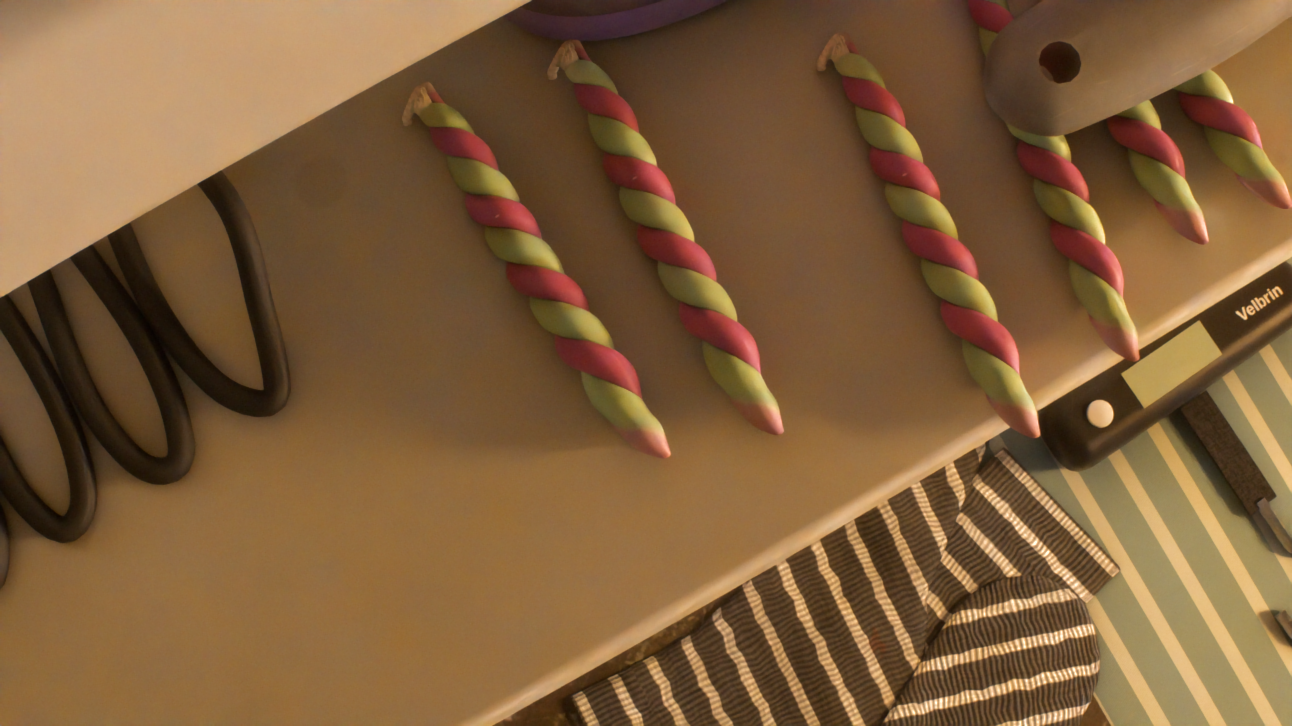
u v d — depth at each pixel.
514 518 0.391
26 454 0.396
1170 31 0.372
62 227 0.065
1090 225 0.390
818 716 0.764
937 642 0.769
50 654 0.387
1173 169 0.394
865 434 0.392
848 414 0.393
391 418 0.396
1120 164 0.403
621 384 0.387
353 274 0.403
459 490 0.392
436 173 0.407
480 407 0.396
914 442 0.392
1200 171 0.403
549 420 0.395
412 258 0.403
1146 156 0.395
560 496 0.391
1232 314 0.774
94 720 0.384
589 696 0.771
